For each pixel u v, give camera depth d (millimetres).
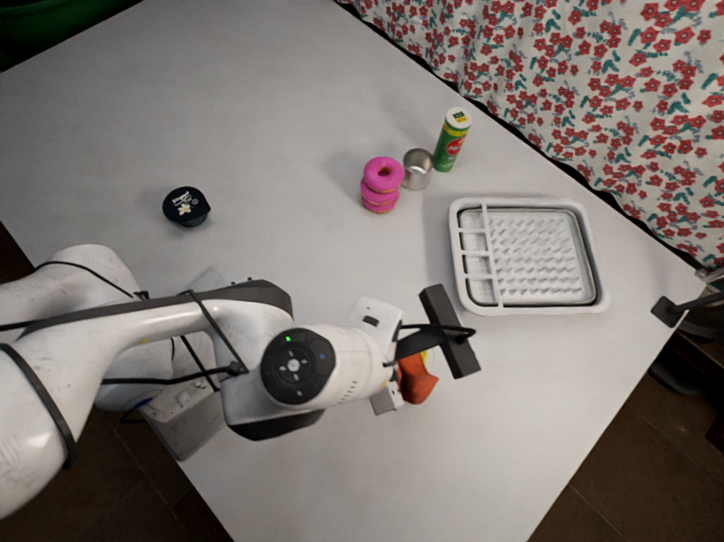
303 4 1265
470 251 870
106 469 1412
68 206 959
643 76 783
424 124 1096
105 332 302
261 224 959
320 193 999
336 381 325
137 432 1461
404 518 736
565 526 1395
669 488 1453
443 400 819
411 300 899
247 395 358
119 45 1168
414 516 738
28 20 1227
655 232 981
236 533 718
